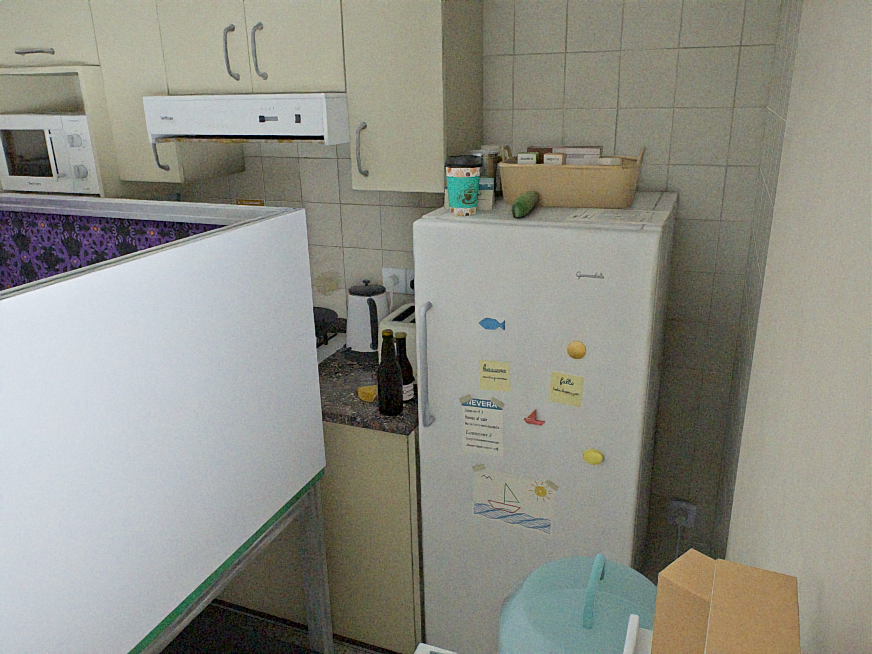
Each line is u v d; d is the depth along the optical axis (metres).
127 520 1.177
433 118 1.805
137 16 2.041
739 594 0.404
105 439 1.114
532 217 1.606
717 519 1.969
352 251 2.404
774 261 1.121
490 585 1.850
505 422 1.678
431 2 1.715
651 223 1.497
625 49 1.889
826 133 0.715
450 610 1.930
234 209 1.606
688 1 1.799
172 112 1.967
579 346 1.535
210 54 1.990
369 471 1.931
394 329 1.958
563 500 1.686
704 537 2.250
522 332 1.588
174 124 1.978
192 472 1.318
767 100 1.803
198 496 1.341
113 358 1.112
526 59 1.992
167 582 1.286
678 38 1.834
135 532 1.197
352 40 1.821
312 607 1.907
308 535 1.834
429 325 1.672
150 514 1.226
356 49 1.824
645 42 1.866
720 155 1.884
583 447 1.621
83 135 2.182
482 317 1.613
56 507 1.042
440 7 1.711
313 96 1.791
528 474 1.700
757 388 1.170
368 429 1.887
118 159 2.234
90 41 2.131
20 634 1.008
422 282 1.643
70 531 1.070
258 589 2.256
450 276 1.611
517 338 1.597
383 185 1.918
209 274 1.303
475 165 1.597
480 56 2.009
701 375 2.089
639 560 2.026
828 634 0.458
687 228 1.973
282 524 1.663
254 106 1.864
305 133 1.832
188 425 1.293
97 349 1.081
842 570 0.439
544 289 1.536
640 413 1.544
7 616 0.985
